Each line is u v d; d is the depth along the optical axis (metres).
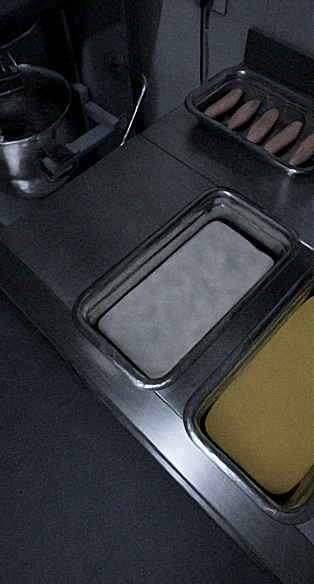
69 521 1.187
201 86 0.677
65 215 0.598
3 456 1.280
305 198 0.604
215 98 0.704
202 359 0.484
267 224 0.589
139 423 0.449
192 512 1.192
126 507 1.202
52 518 1.192
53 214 0.599
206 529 1.169
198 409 0.463
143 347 0.543
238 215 0.621
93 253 0.563
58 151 0.789
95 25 0.752
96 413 1.341
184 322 0.562
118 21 0.784
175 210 0.598
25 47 1.388
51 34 0.807
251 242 0.636
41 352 1.451
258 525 0.398
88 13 0.726
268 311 0.513
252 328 0.502
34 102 0.935
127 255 0.557
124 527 1.176
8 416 1.341
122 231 0.581
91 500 1.213
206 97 0.688
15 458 1.276
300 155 0.623
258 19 0.717
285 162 0.586
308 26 0.663
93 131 0.824
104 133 0.820
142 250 0.561
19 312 0.914
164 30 0.890
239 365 0.502
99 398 1.165
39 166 0.809
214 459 0.426
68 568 1.130
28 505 1.210
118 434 1.306
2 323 1.511
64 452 1.282
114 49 0.819
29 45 1.360
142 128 1.198
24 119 0.965
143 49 0.977
